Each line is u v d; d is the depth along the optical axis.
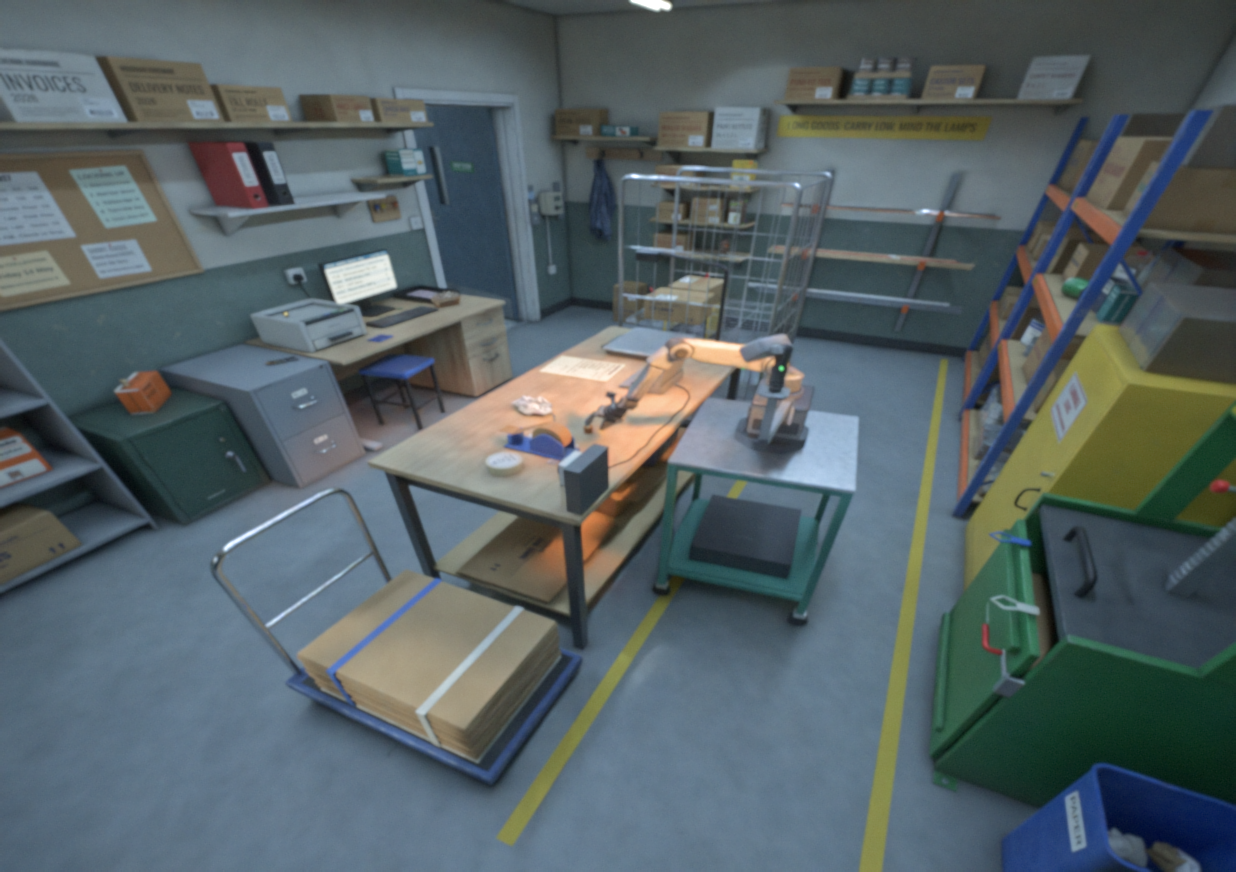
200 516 2.687
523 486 1.654
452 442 1.875
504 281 5.141
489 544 2.228
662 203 4.530
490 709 1.503
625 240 5.143
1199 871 1.180
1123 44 3.198
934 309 4.263
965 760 1.580
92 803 1.576
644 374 1.627
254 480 2.873
